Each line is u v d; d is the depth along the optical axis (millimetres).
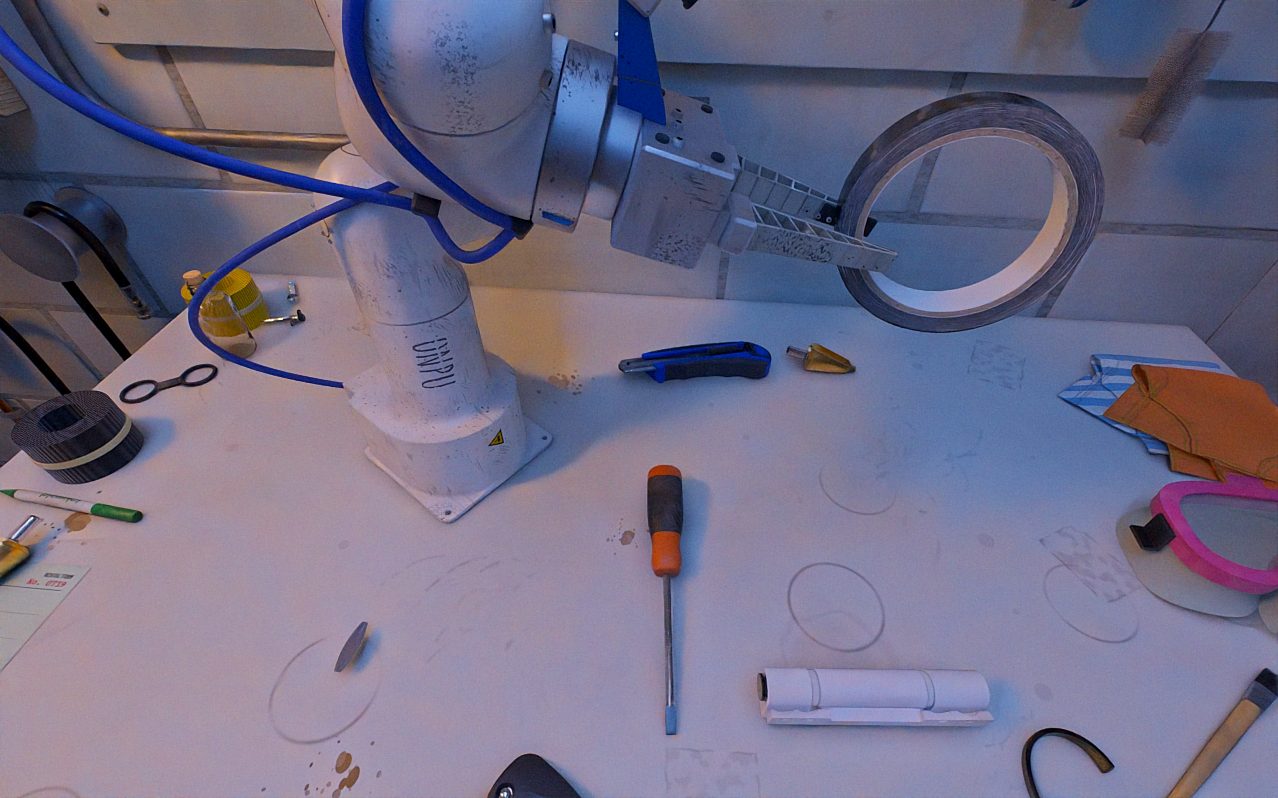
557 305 727
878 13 508
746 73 565
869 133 593
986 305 291
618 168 241
